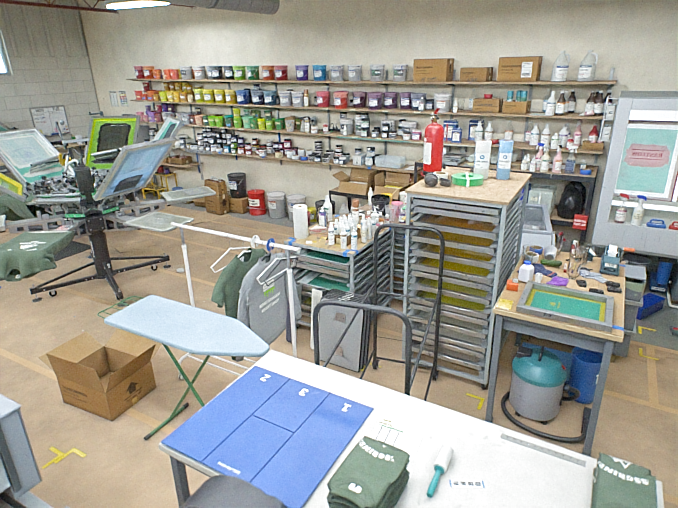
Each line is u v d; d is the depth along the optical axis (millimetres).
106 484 2882
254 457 1868
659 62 4846
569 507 1664
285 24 6745
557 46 5224
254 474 1791
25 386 3765
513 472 1802
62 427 3336
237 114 7208
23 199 4574
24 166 5255
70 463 3038
